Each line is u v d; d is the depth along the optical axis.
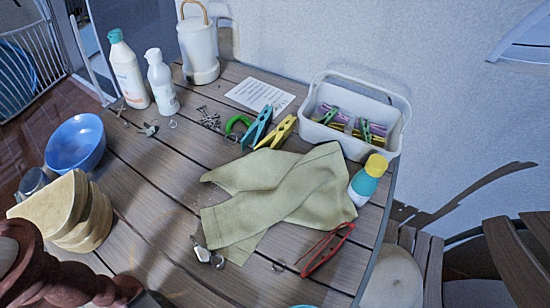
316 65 0.618
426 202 0.679
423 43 0.420
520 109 0.349
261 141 0.446
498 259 0.351
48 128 1.521
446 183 0.585
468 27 0.329
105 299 0.197
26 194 0.309
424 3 0.364
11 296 0.096
